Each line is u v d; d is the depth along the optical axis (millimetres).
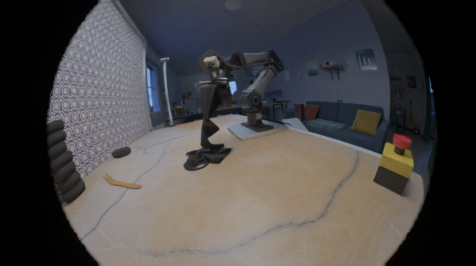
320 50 1650
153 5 636
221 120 926
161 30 1381
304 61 2172
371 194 81
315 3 884
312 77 2131
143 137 720
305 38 1840
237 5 1172
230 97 343
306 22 1566
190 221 112
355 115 1242
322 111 1898
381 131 602
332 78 1660
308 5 1006
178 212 125
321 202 113
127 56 483
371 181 101
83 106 161
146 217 103
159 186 181
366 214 61
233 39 2609
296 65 2456
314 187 144
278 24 1880
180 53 2757
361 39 742
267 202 138
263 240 85
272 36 2513
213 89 292
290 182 169
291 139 349
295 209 116
